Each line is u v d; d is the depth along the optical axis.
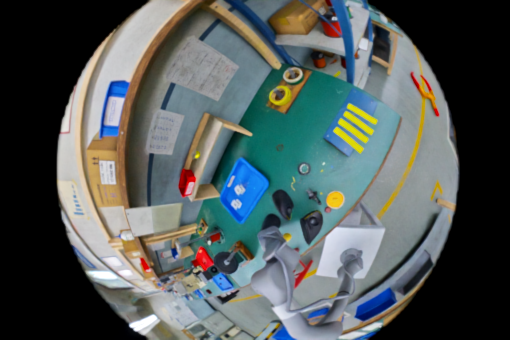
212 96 0.503
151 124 0.373
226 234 0.779
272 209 0.588
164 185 0.597
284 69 0.541
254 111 0.652
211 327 1.557
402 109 0.536
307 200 0.495
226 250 0.788
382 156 0.315
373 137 0.334
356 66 0.459
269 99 0.582
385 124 0.294
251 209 0.621
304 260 1.161
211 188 0.809
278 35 0.388
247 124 0.678
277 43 0.415
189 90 0.409
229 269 0.504
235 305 1.910
